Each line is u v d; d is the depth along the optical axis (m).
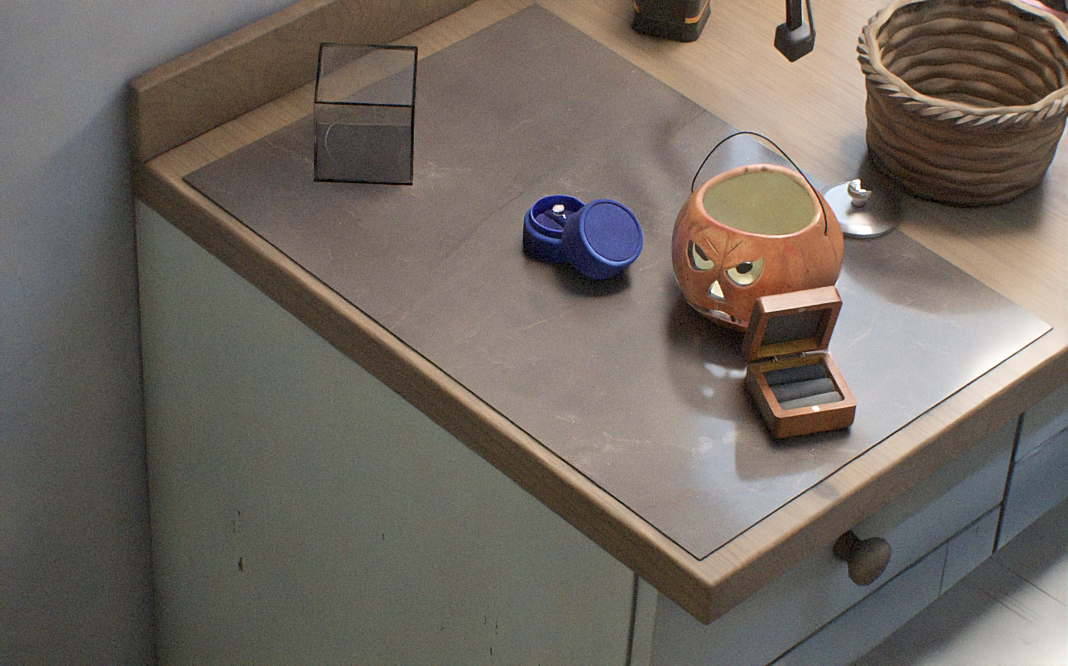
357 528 2.342
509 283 2.248
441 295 2.234
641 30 2.509
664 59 2.484
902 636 2.266
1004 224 2.335
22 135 2.262
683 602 2.047
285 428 2.359
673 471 2.098
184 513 2.551
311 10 2.392
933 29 2.407
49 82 2.253
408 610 2.338
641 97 2.438
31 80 2.238
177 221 2.339
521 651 2.239
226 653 2.606
